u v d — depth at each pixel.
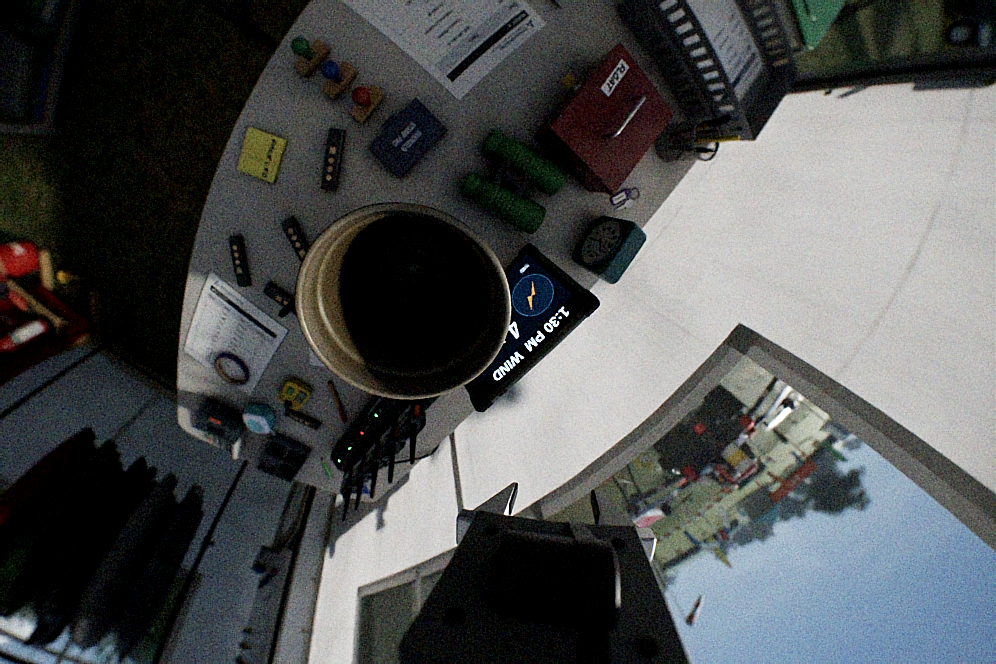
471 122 0.360
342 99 0.307
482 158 0.391
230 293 0.406
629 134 0.330
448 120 0.353
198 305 0.399
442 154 0.378
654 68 0.337
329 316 0.305
